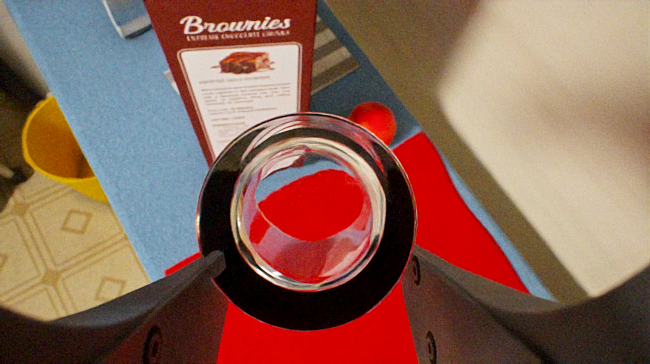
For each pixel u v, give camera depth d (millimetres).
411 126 581
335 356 472
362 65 609
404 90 716
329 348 474
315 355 471
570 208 531
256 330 474
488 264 523
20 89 1481
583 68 426
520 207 610
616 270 518
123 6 531
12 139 1425
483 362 87
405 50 660
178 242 500
